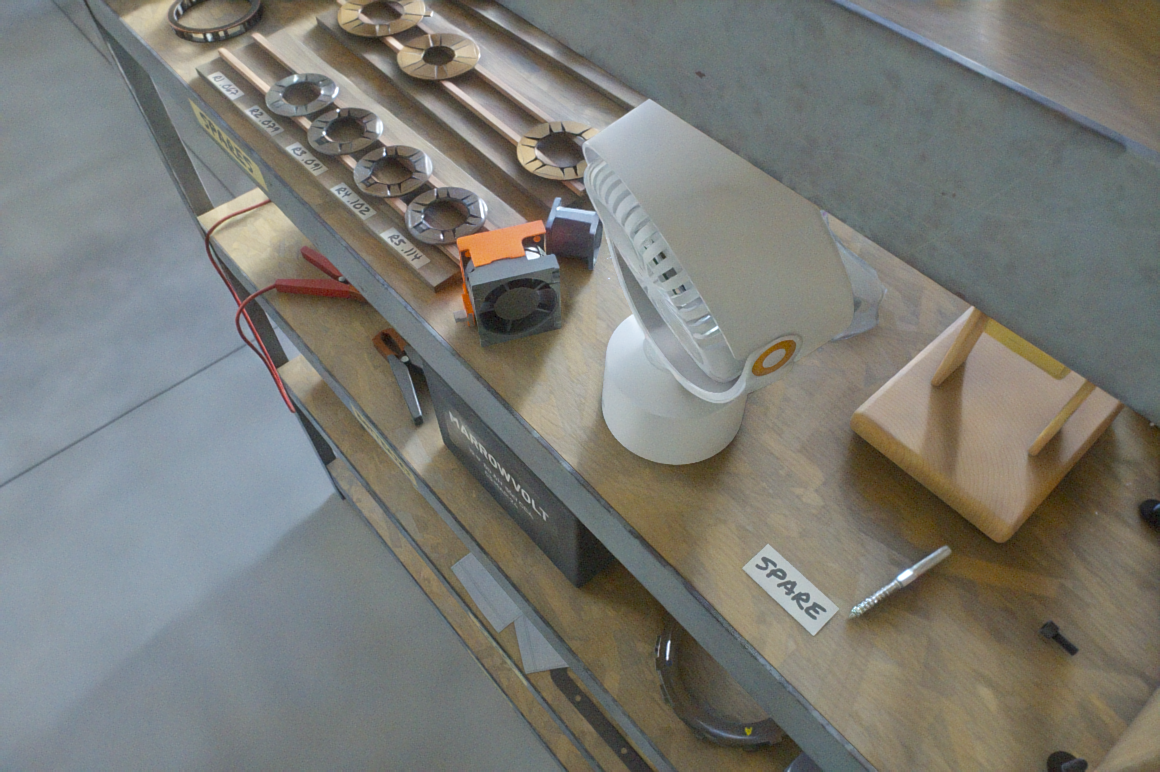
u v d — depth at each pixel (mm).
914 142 192
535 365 578
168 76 816
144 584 1843
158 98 1104
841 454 532
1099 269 174
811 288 369
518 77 772
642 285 483
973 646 457
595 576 903
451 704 1683
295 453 2047
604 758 1159
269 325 1500
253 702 1688
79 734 1652
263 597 1823
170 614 1801
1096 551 490
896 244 213
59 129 2848
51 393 2165
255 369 2207
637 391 494
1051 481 495
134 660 1741
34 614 1803
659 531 501
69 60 3104
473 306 569
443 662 1734
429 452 1001
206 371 2204
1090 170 164
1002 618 466
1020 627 463
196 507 1959
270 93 745
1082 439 512
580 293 619
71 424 2105
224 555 1884
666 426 493
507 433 585
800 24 198
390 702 1686
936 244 203
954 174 188
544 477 574
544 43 806
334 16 840
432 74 761
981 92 172
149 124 1083
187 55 816
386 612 1801
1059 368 415
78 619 1795
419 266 624
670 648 836
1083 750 424
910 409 527
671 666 825
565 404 558
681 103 248
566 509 753
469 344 590
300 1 875
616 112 753
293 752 1629
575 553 815
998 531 482
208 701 1689
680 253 356
